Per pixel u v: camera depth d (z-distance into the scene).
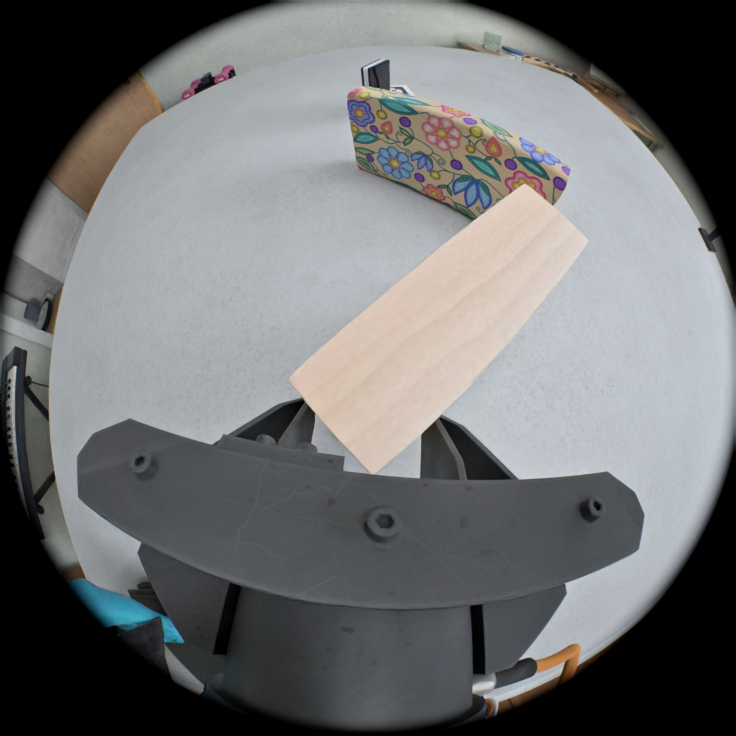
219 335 0.224
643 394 0.189
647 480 0.170
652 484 0.167
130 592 0.144
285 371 0.214
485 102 0.289
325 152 0.265
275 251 0.237
